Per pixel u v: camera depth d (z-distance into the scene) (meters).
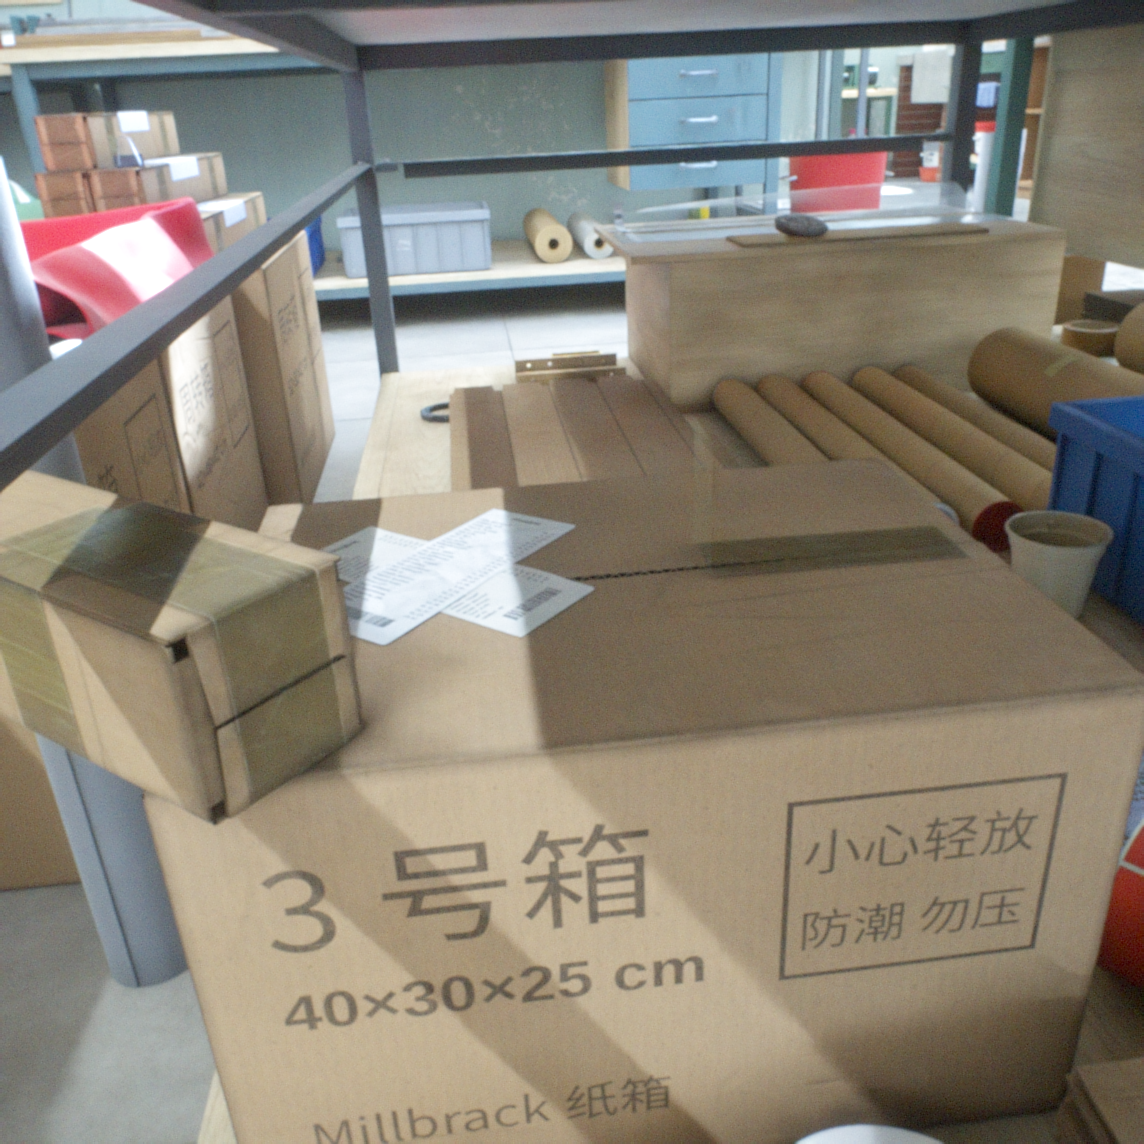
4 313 0.617
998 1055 0.494
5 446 0.320
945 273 1.630
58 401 0.369
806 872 0.431
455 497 0.645
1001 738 0.414
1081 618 0.986
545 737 0.398
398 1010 0.437
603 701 0.420
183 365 1.263
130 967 0.816
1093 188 1.824
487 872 0.412
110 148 1.565
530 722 0.408
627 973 0.444
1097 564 0.962
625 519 0.597
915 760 0.413
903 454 1.298
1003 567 0.515
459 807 0.397
